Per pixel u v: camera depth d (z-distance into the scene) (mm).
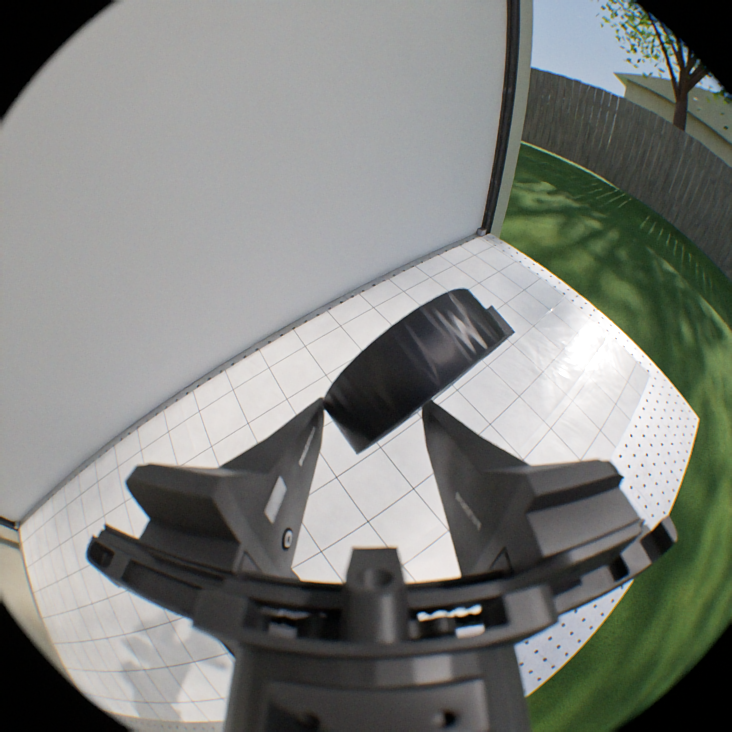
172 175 220
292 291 457
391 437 379
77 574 209
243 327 441
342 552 295
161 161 200
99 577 223
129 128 146
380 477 349
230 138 232
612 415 365
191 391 434
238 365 458
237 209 304
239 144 244
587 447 342
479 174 507
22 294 146
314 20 155
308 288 474
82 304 228
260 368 453
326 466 360
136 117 142
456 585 51
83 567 223
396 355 88
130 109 130
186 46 112
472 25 215
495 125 420
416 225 519
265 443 84
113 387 329
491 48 264
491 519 62
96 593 201
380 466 357
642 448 324
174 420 401
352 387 95
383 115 312
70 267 190
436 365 86
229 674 178
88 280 219
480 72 305
